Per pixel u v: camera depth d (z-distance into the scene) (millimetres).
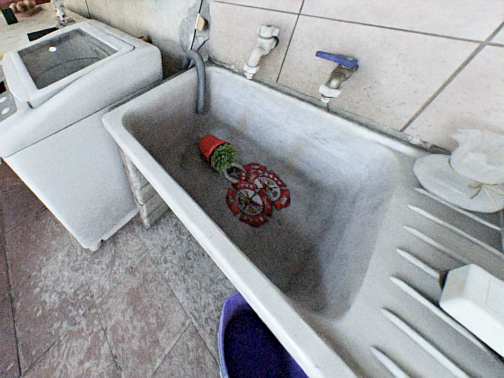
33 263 1011
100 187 813
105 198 867
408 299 254
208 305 849
